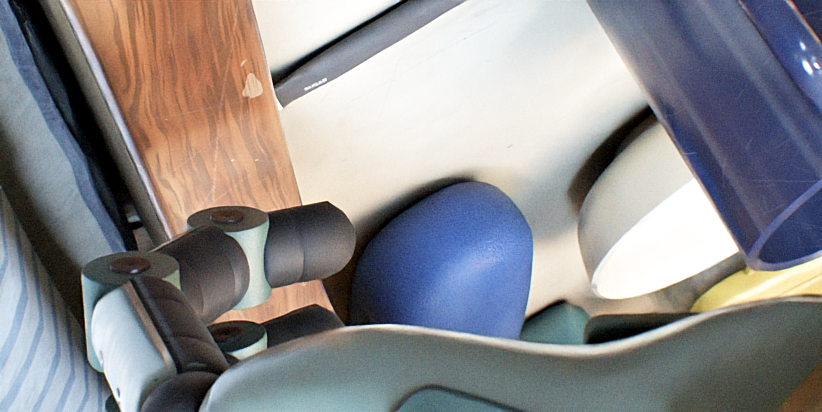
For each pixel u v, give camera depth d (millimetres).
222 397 218
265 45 453
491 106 555
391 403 202
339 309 643
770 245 501
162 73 301
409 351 206
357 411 204
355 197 564
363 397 204
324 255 286
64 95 701
